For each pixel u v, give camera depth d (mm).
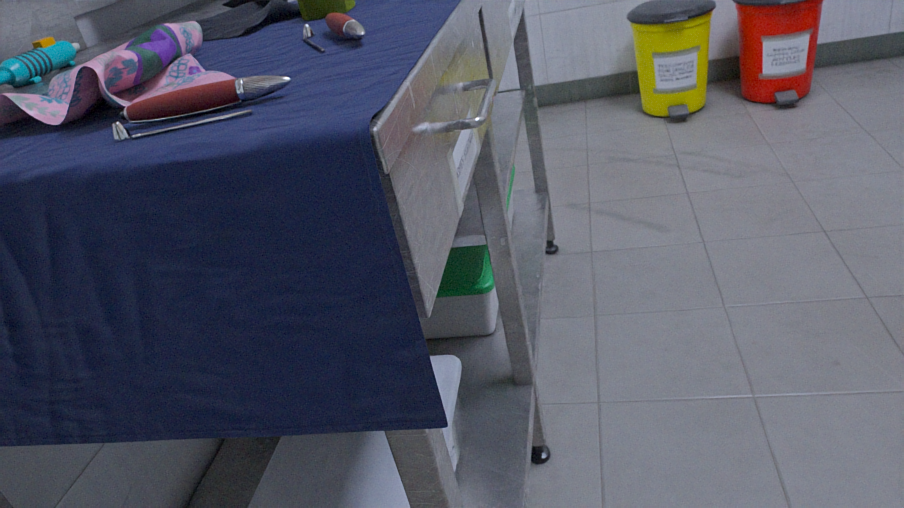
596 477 1218
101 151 448
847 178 1948
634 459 1236
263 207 417
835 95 2477
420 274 493
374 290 438
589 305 1669
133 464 1000
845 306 1479
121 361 510
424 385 476
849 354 1354
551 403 1402
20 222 454
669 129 2511
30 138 533
